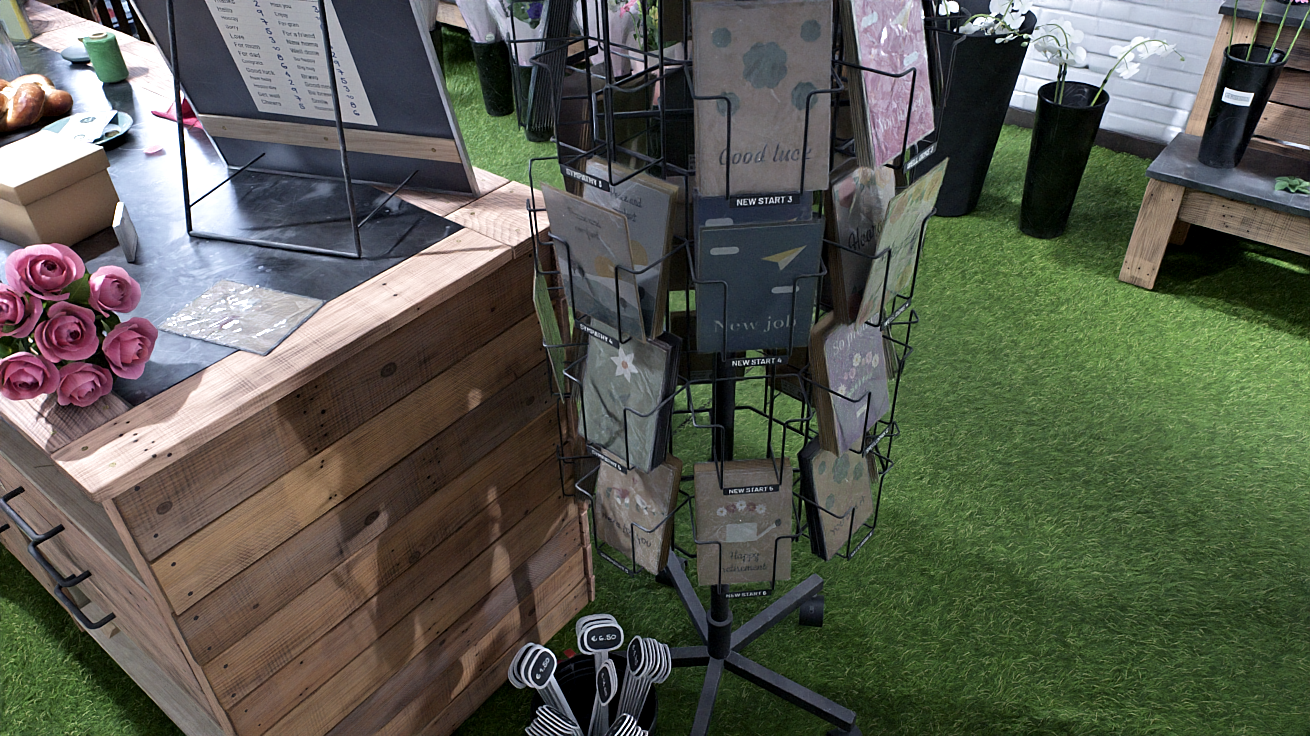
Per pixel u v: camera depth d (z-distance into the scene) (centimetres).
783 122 92.0
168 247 139.5
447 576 158.0
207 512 115.7
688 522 218.2
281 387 114.2
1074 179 293.9
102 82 191.8
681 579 190.8
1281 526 210.7
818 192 328.8
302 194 151.3
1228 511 216.0
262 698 134.8
